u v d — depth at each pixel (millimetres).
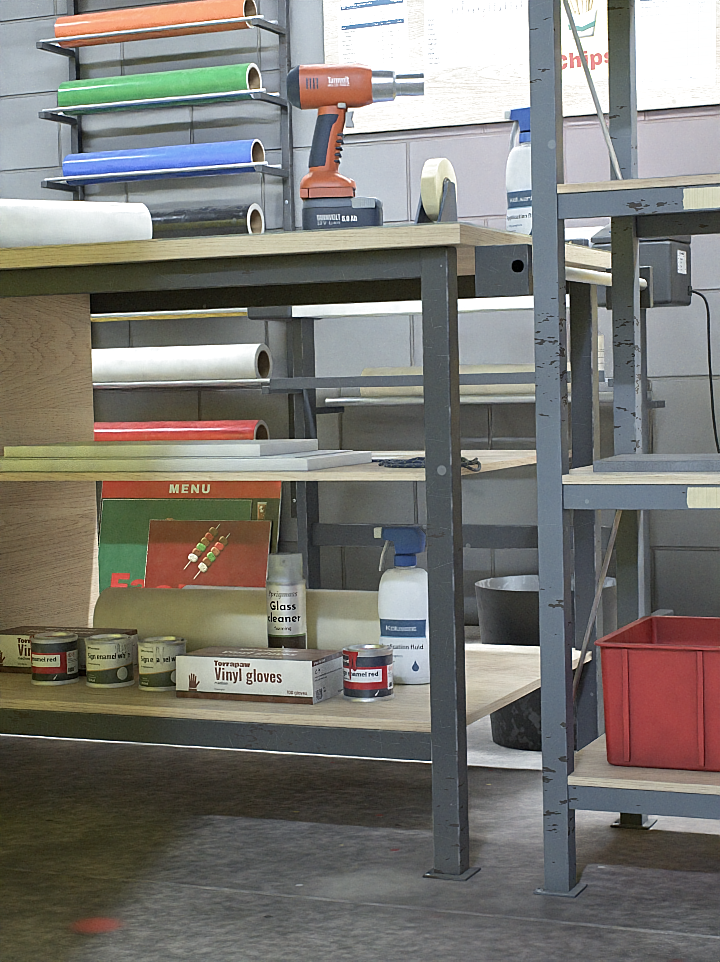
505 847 2720
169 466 2753
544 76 2408
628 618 2805
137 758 3431
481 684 2871
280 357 5323
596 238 4494
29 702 2829
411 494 5189
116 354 5339
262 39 5285
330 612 3077
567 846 2460
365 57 5148
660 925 2318
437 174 3138
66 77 5546
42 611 3388
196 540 5402
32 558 3358
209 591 3196
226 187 5358
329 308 4795
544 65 2407
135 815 2977
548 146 2412
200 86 5172
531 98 2417
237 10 5118
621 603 2808
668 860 2626
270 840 2794
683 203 2350
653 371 4896
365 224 2676
